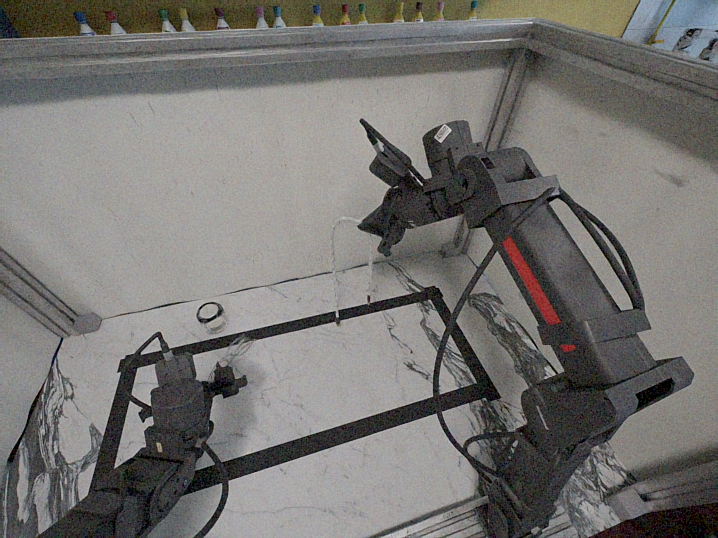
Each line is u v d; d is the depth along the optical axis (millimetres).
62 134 534
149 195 644
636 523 1122
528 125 687
